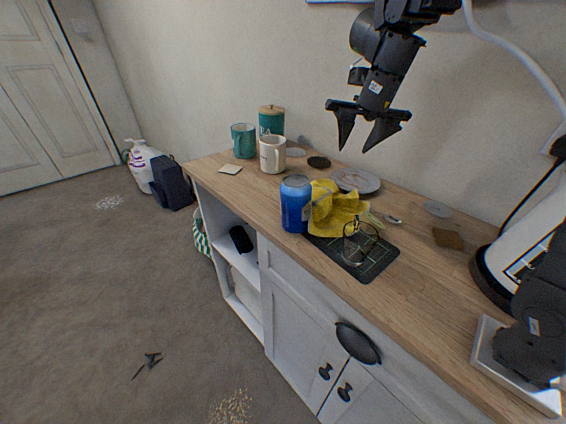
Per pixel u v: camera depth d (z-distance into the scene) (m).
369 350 0.414
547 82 0.219
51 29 1.764
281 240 0.490
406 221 0.554
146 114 2.192
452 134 0.553
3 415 0.919
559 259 0.230
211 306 1.303
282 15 0.737
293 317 0.644
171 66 1.419
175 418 0.930
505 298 0.384
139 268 1.484
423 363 0.337
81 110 2.109
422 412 0.395
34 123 1.942
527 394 0.281
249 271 0.866
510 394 0.294
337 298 0.430
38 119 1.947
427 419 0.393
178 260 1.545
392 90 0.369
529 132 0.461
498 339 0.313
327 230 0.489
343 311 0.435
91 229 1.741
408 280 0.423
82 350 1.108
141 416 0.931
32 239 1.643
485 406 0.290
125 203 2.001
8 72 1.728
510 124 0.475
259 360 1.102
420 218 0.564
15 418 0.913
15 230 1.705
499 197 0.541
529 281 0.253
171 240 1.683
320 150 0.864
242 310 1.201
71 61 1.912
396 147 0.660
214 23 0.978
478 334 0.340
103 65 2.144
